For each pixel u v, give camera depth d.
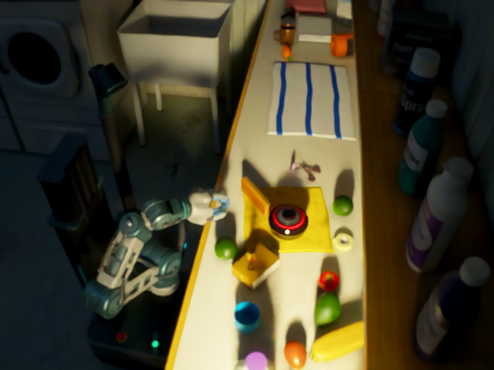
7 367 1.986
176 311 1.970
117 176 1.620
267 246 1.431
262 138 1.810
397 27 1.088
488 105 0.887
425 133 0.781
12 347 2.063
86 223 1.513
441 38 1.076
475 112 0.959
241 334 1.216
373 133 1.009
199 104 3.501
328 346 1.123
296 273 1.360
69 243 1.507
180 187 2.866
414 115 0.959
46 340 2.102
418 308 0.696
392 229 0.812
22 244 2.520
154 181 2.902
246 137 1.813
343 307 1.276
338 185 1.627
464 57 1.054
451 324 0.548
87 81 2.557
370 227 0.816
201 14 2.863
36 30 2.302
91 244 1.570
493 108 0.861
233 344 1.195
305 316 1.256
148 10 2.893
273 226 1.404
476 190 0.884
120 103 2.970
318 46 2.357
